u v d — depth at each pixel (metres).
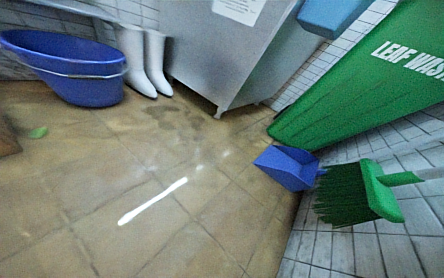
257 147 0.734
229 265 0.331
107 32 0.605
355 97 0.502
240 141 0.725
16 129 0.408
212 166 0.540
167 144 0.551
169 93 0.790
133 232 0.320
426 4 0.333
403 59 0.396
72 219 0.304
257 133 0.845
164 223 0.352
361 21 0.723
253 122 0.939
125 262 0.282
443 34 0.340
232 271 0.325
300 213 0.489
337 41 0.810
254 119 0.979
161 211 0.370
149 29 0.663
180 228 0.355
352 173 0.376
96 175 0.385
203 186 0.464
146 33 0.602
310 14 0.373
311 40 0.650
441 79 0.375
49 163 0.370
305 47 0.676
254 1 0.401
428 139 0.344
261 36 0.435
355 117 0.536
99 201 0.343
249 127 0.869
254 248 0.375
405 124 0.523
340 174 0.397
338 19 0.348
